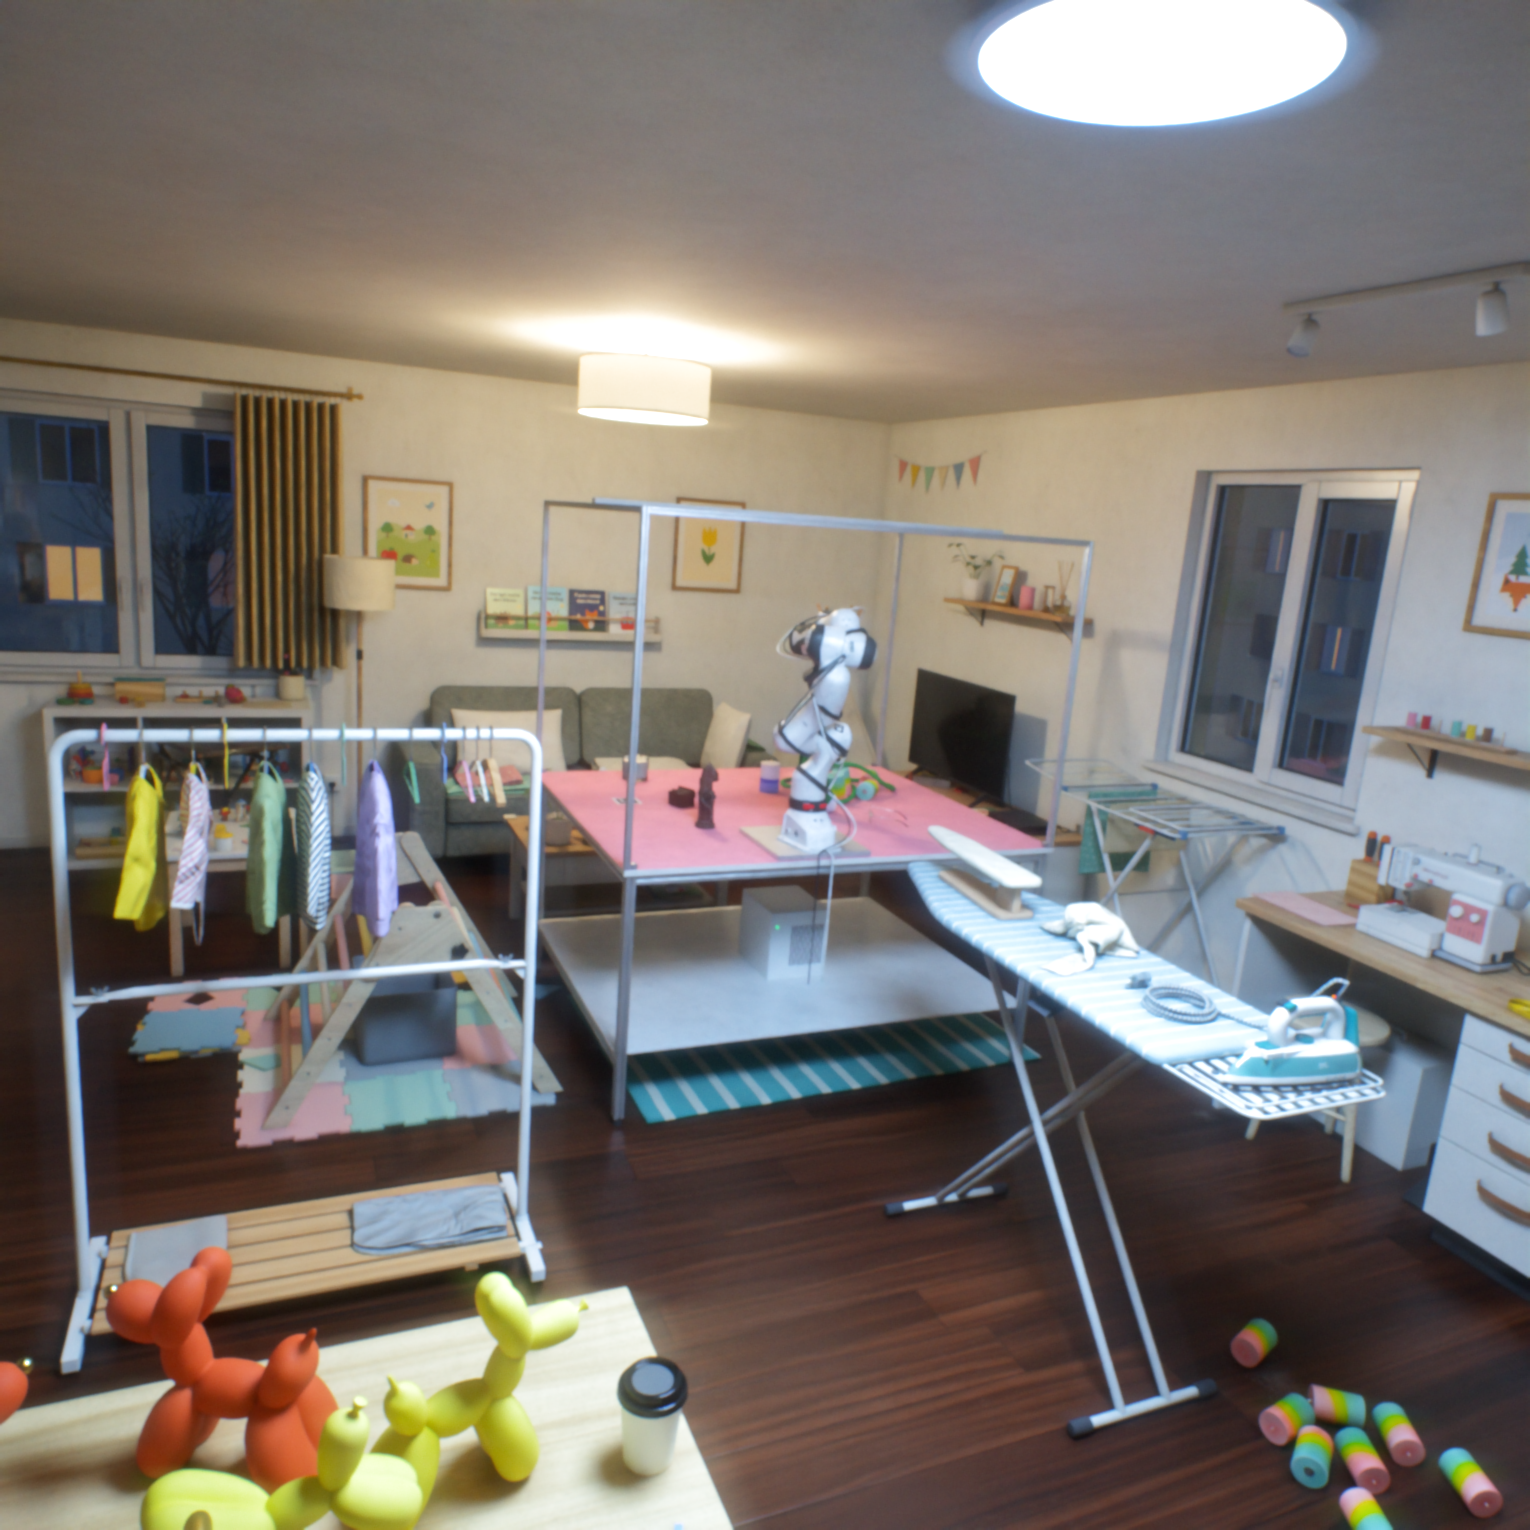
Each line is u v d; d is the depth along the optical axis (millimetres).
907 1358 2547
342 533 5611
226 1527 1016
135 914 2188
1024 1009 3950
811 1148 3375
